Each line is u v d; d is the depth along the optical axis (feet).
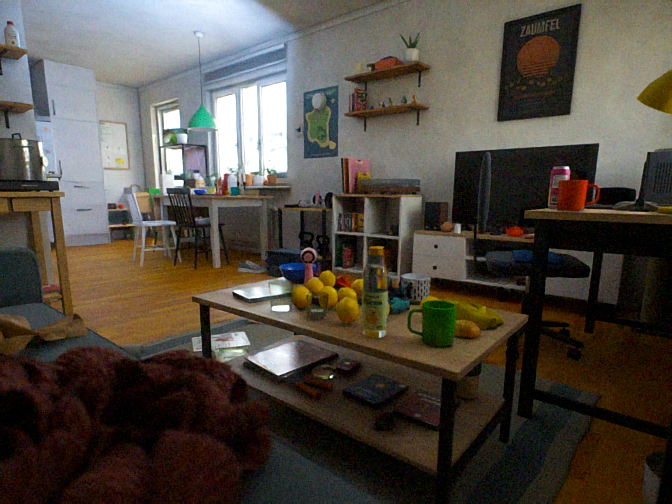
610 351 6.818
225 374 2.100
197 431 1.532
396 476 3.772
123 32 14.542
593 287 7.549
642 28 8.396
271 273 12.716
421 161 12.022
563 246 4.390
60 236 8.090
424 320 3.241
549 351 6.808
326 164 14.409
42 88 18.082
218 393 1.796
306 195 15.248
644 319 7.740
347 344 3.349
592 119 9.165
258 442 1.740
